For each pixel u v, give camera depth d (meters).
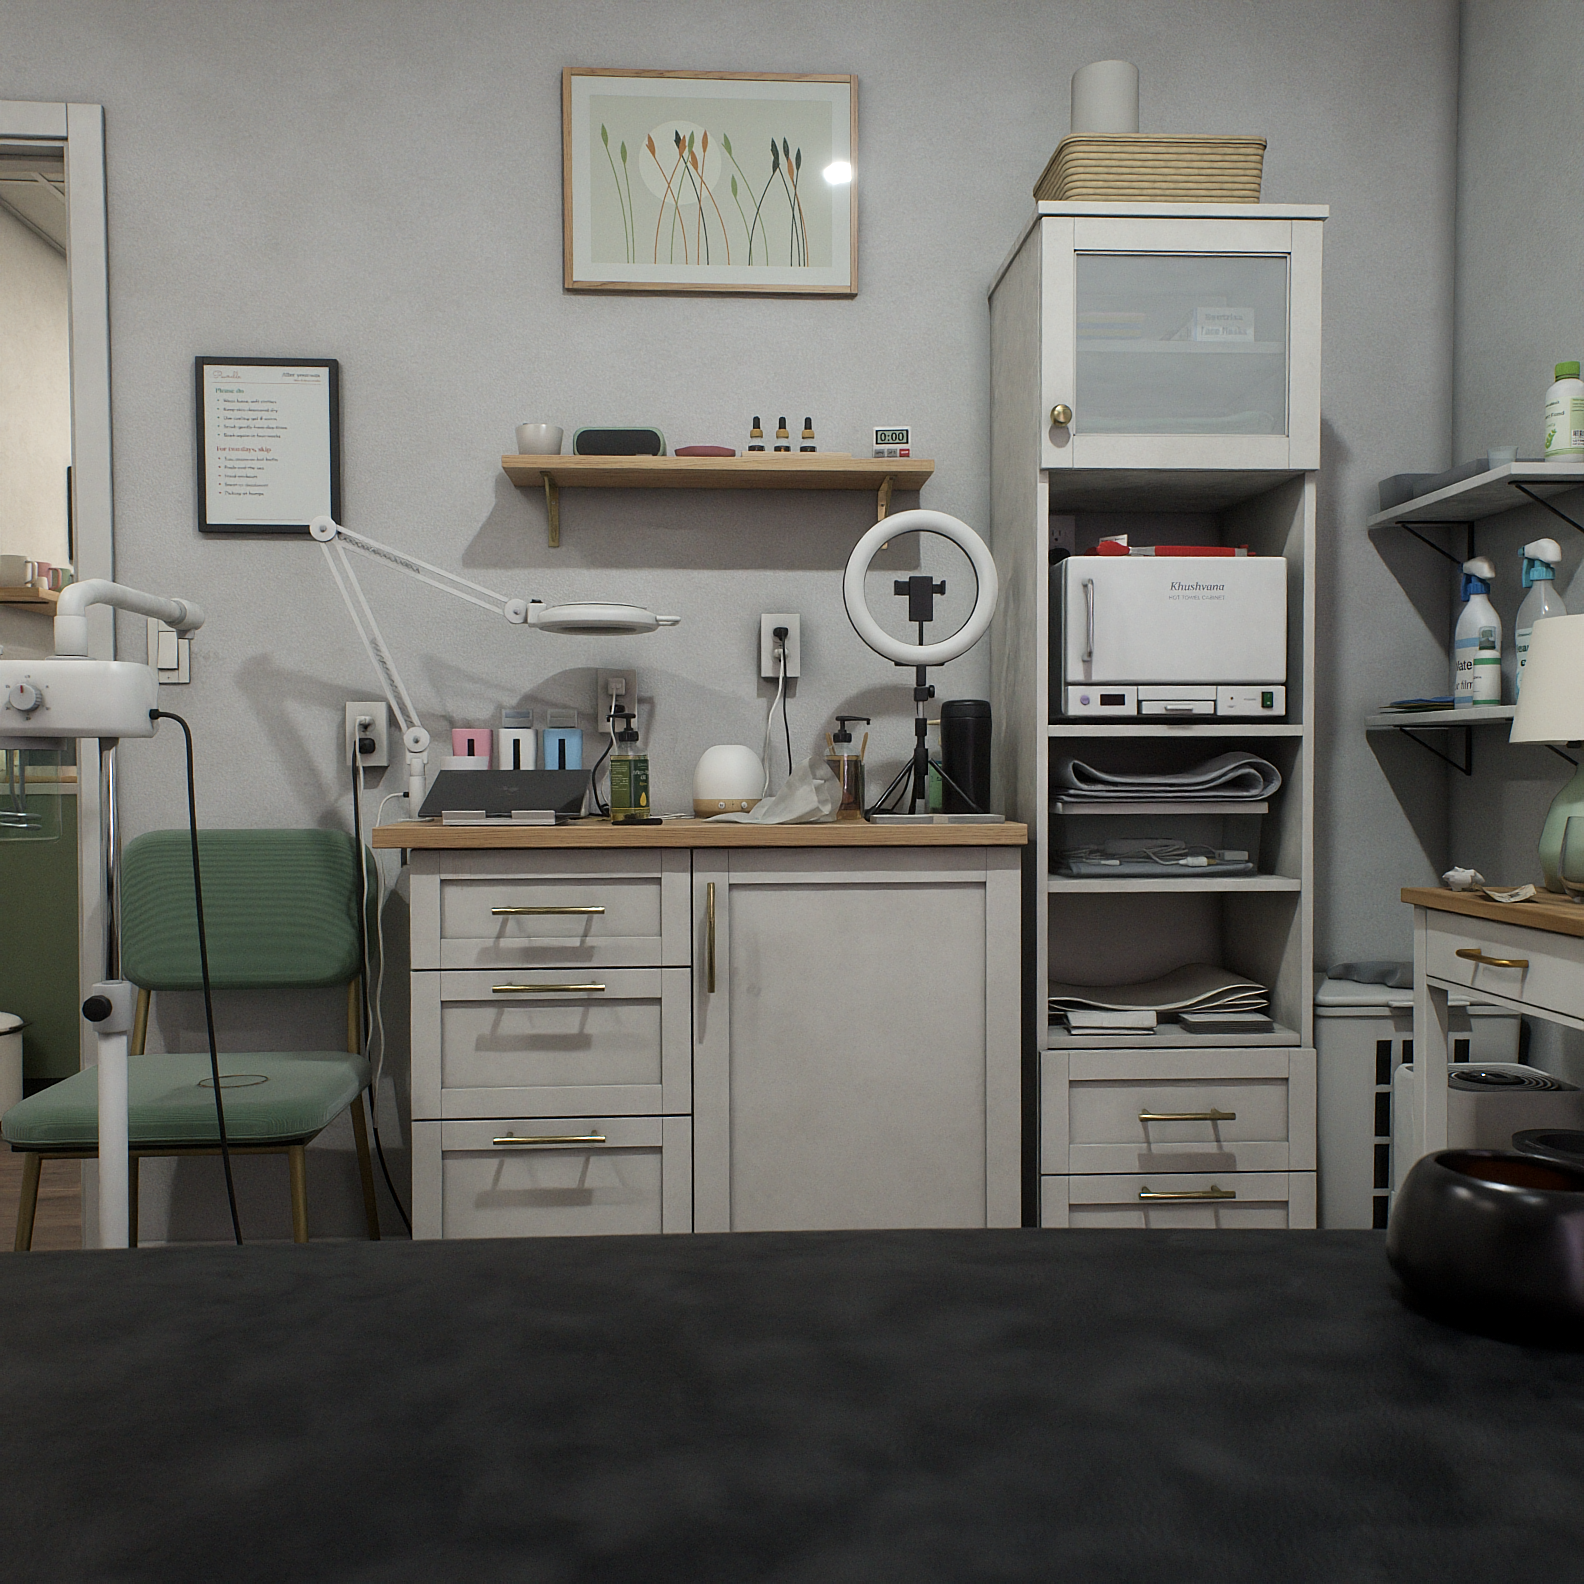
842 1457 0.547
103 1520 0.507
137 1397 0.604
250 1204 2.634
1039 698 2.315
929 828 2.239
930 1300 0.708
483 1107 2.233
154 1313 0.699
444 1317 0.690
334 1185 2.642
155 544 2.598
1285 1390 0.606
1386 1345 0.654
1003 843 2.247
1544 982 1.802
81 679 1.827
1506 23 2.561
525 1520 0.503
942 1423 0.575
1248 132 2.699
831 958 2.268
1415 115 2.717
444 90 2.610
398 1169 2.648
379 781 2.630
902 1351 0.645
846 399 2.666
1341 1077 2.428
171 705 2.606
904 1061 2.278
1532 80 2.481
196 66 2.584
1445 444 2.735
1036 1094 2.331
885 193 2.661
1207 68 2.692
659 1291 0.725
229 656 2.610
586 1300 0.712
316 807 2.625
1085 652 2.308
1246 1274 0.751
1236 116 2.697
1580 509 2.340
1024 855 2.408
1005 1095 2.281
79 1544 0.492
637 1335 0.665
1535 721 2.005
